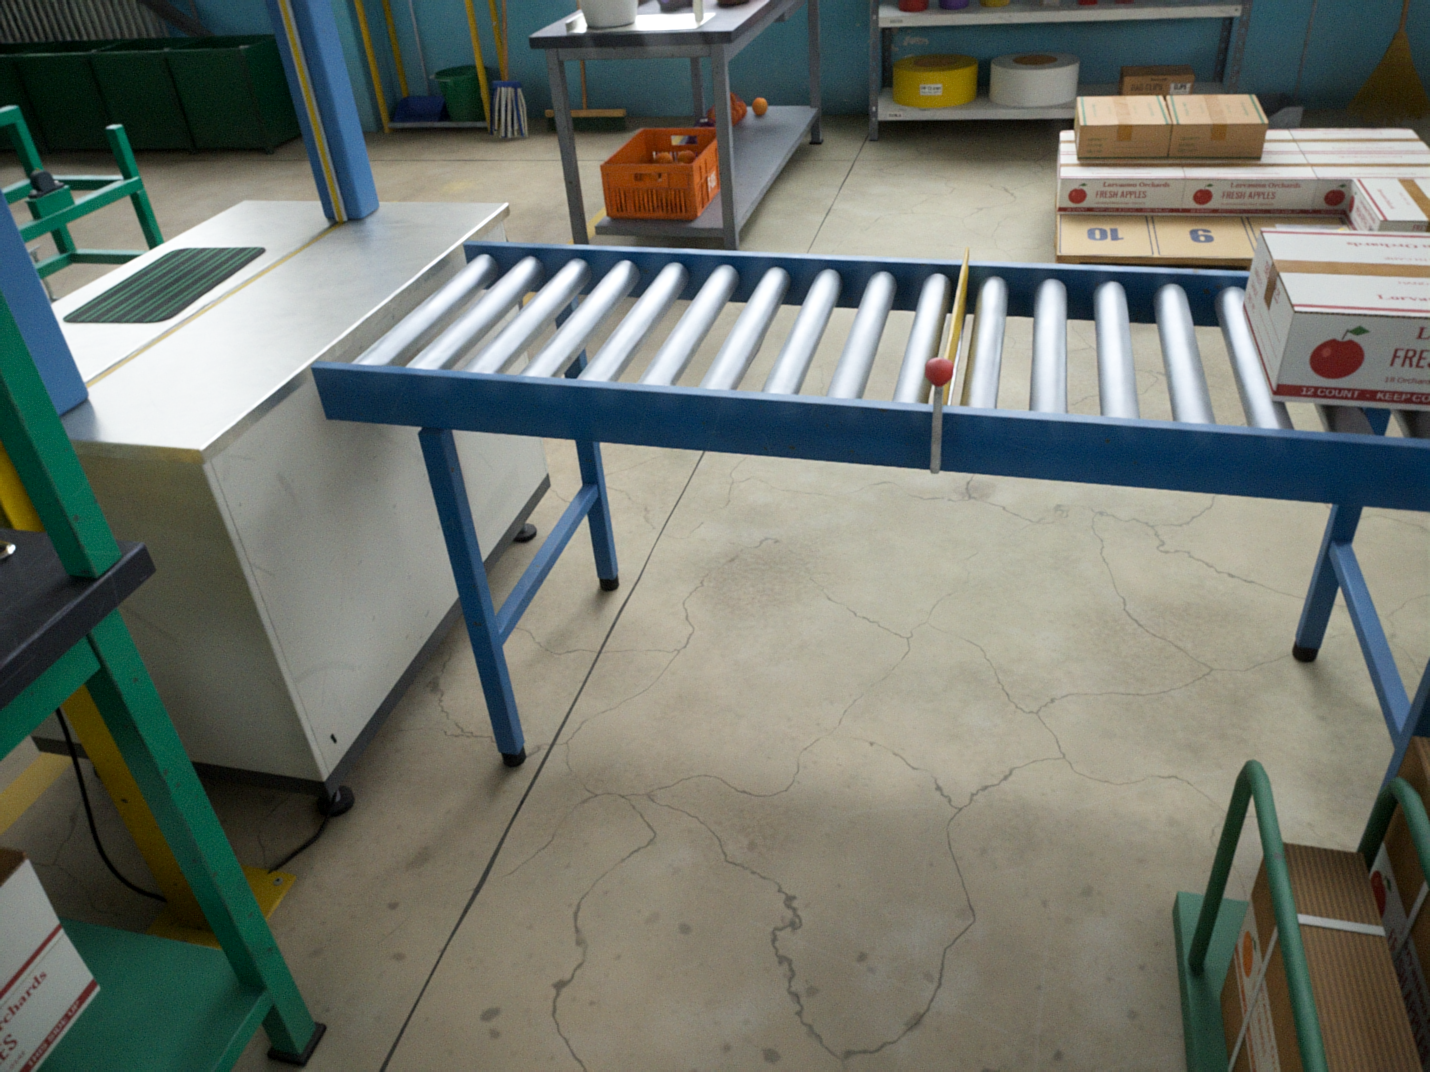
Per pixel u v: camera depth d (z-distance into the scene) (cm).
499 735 197.4
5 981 133.5
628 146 418.6
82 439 150.1
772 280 186.0
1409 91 481.2
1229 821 137.0
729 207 384.0
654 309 180.4
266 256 208.8
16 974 135.1
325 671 179.6
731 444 152.4
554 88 376.1
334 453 177.1
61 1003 142.5
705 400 149.5
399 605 200.4
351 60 597.6
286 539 166.9
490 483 232.0
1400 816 130.4
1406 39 477.4
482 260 201.5
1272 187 362.1
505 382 156.1
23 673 100.7
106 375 168.5
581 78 573.9
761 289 182.9
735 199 385.2
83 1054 140.8
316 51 205.8
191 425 151.2
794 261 190.5
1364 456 131.1
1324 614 203.0
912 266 185.7
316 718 178.2
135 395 160.7
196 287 196.5
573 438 158.6
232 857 137.6
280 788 186.1
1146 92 498.0
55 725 192.6
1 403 98.0
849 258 188.4
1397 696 161.4
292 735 176.9
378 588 193.0
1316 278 143.3
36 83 606.1
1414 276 142.0
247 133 590.7
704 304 179.1
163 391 161.2
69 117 612.9
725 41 350.7
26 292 149.0
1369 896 124.1
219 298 193.4
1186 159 382.5
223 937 141.8
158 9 620.1
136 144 611.8
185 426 151.1
